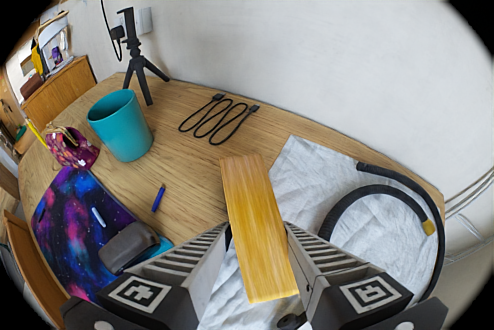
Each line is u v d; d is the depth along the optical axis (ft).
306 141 0.944
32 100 0.898
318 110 1.037
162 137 0.896
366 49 0.567
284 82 0.985
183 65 1.183
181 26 0.850
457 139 0.529
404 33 0.358
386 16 0.340
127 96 0.679
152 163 0.795
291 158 0.867
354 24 0.483
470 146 0.460
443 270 1.128
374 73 0.650
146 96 0.971
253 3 0.585
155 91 1.179
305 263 0.244
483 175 0.424
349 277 0.182
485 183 0.389
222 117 0.995
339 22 0.514
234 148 0.882
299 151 0.898
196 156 0.838
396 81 0.605
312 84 0.908
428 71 0.427
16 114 2.931
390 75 0.602
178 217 0.658
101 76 1.864
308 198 0.747
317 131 1.006
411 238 0.616
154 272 0.191
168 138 0.894
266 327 0.403
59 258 0.388
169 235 0.609
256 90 1.132
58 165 0.714
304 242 0.335
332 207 0.726
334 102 0.932
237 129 0.961
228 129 0.956
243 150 0.878
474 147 0.431
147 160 0.803
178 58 1.134
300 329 0.344
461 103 0.376
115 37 0.842
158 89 1.196
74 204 0.594
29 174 0.609
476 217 0.595
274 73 0.961
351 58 0.656
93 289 0.368
